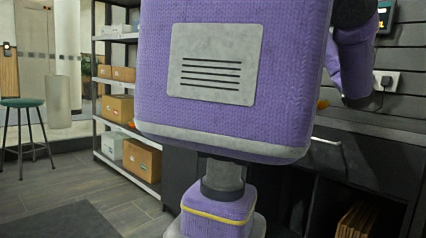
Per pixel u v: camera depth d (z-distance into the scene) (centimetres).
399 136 76.6
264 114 46.7
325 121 91.7
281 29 44.4
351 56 62.7
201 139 52.0
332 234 132.5
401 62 105.4
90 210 171.2
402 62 105.2
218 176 65.8
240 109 48.2
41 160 247.1
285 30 44.2
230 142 49.7
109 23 283.1
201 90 50.5
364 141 83.3
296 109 45.3
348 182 90.0
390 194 79.5
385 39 108.5
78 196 187.9
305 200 141.4
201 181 73.3
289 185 147.5
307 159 97.6
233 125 49.1
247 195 69.9
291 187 146.7
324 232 125.1
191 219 65.8
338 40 60.8
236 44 47.1
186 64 51.0
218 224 63.0
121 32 202.5
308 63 44.2
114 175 228.8
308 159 97.3
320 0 42.9
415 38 101.4
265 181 133.9
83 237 144.1
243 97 47.6
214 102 50.0
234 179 66.6
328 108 117.8
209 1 48.5
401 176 77.0
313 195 100.1
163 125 54.7
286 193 149.3
